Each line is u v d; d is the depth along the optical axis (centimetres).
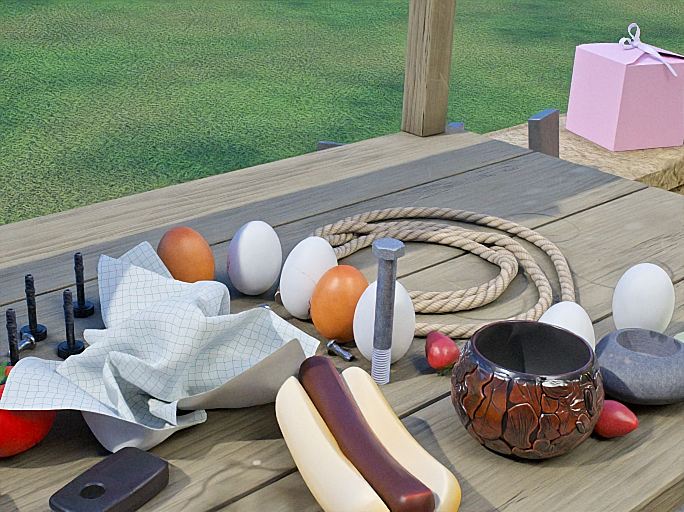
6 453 56.7
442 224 92.0
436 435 62.4
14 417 55.8
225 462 58.9
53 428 61.3
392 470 51.1
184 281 75.6
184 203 97.1
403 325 67.6
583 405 58.1
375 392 58.0
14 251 85.1
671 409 66.4
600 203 102.5
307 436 54.8
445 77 119.9
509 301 80.3
